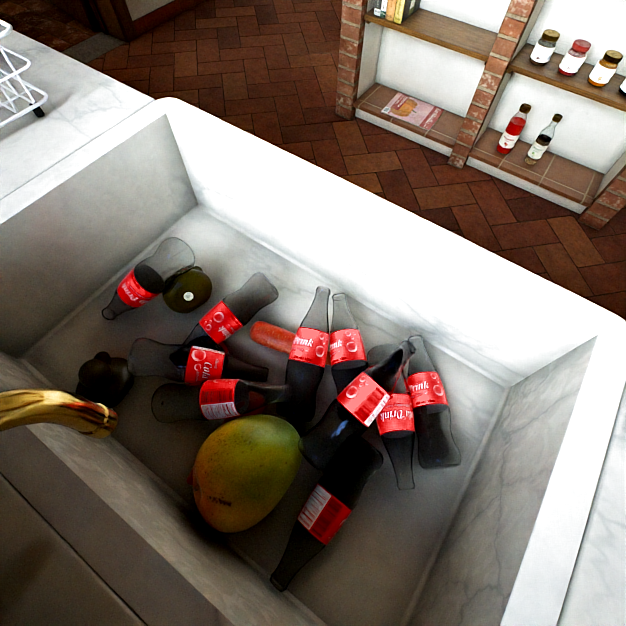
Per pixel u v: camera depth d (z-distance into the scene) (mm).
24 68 540
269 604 400
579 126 1661
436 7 1645
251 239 753
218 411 511
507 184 1835
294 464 481
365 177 1837
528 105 1616
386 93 2020
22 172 539
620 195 1538
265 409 587
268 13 2645
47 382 599
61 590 303
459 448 564
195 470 456
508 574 327
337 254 627
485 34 1565
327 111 2093
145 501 419
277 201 616
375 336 653
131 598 302
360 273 628
